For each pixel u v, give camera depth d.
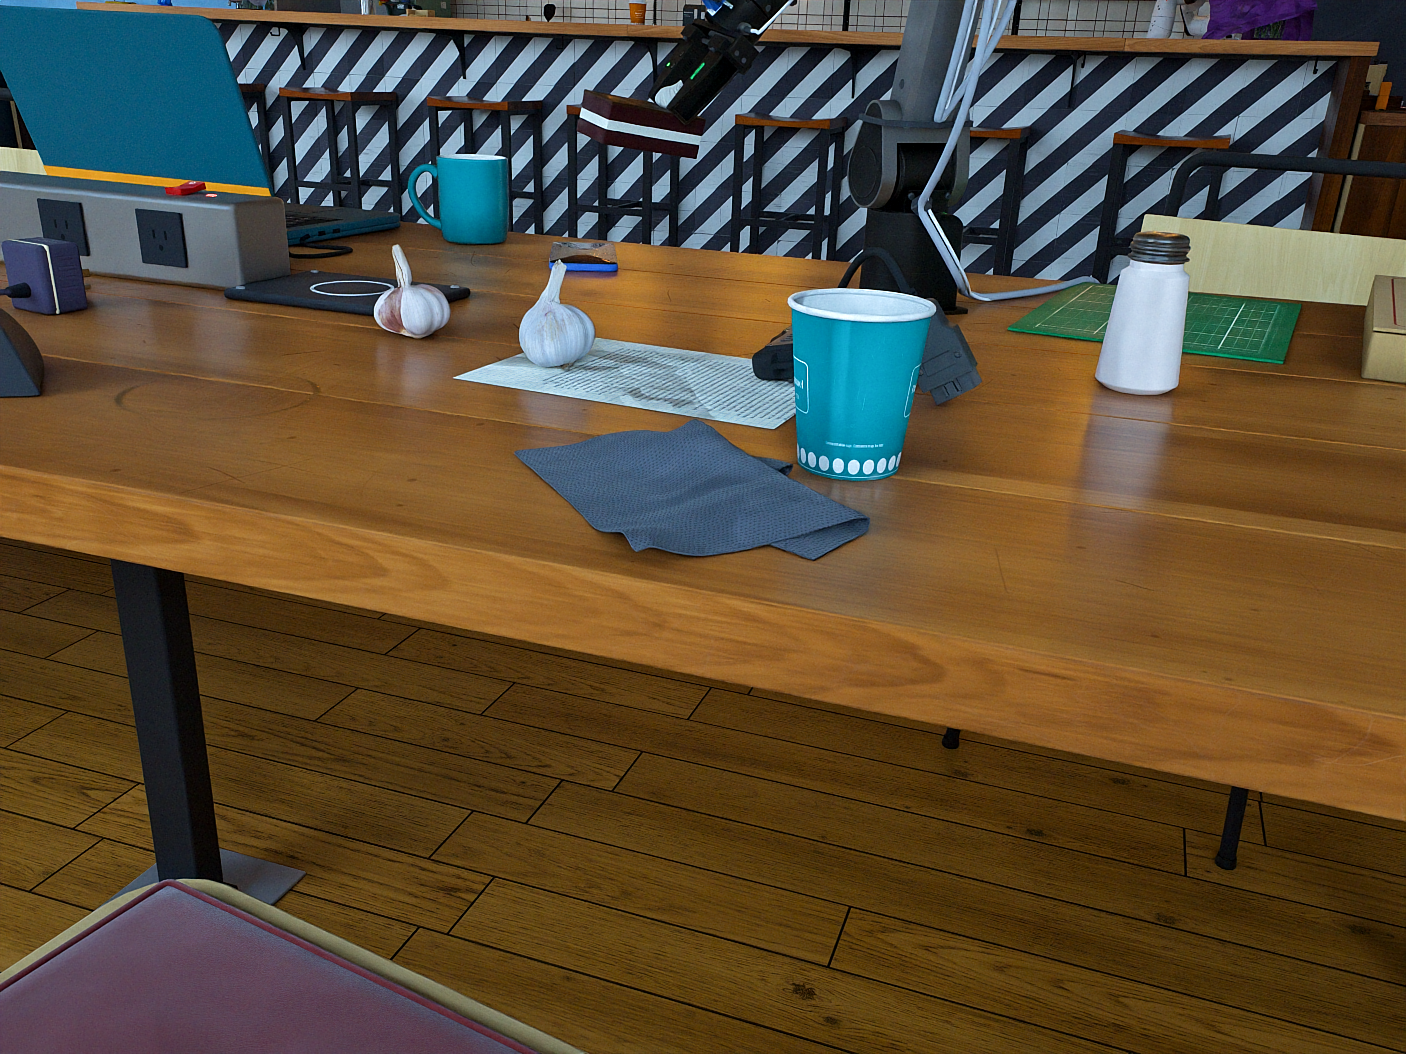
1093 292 1.237
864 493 0.635
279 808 1.612
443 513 0.584
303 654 2.021
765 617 0.503
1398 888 1.548
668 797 1.667
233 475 0.624
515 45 5.629
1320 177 4.489
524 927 1.410
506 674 1.982
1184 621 0.499
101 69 1.273
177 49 1.218
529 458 0.665
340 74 5.981
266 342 0.904
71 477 0.612
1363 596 0.531
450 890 1.467
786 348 0.838
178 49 1.218
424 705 1.878
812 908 1.460
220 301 1.039
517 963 1.354
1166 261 0.821
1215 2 4.494
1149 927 1.455
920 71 1.016
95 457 0.642
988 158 5.099
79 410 0.721
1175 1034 1.296
